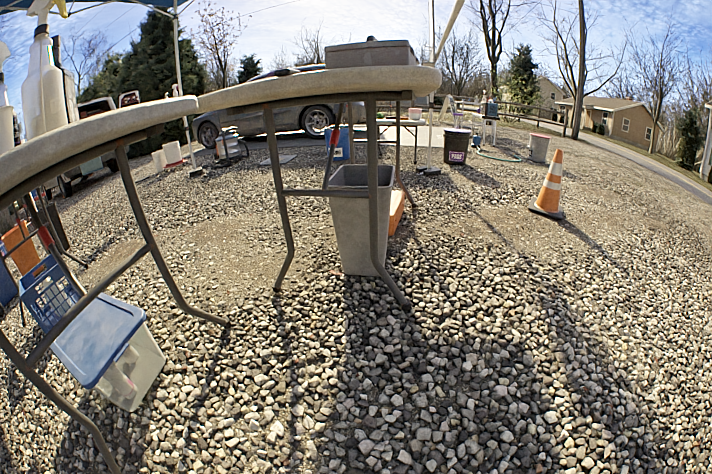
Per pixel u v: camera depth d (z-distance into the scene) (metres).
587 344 0.642
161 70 5.772
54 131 0.151
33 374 0.137
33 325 0.551
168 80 5.798
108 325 0.488
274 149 0.664
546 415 0.474
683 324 0.527
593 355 0.596
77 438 0.274
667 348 0.483
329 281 1.030
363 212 0.875
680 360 0.408
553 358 0.635
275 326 0.834
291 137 4.993
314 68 4.055
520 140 4.843
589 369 0.550
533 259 1.099
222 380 0.615
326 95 0.565
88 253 1.239
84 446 0.268
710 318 0.458
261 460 0.434
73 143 0.188
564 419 0.447
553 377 0.571
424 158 2.877
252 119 4.425
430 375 0.652
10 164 0.088
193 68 7.731
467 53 26.090
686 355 0.403
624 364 0.518
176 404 0.525
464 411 0.538
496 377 0.618
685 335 0.477
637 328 0.624
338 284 1.026
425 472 0.417
